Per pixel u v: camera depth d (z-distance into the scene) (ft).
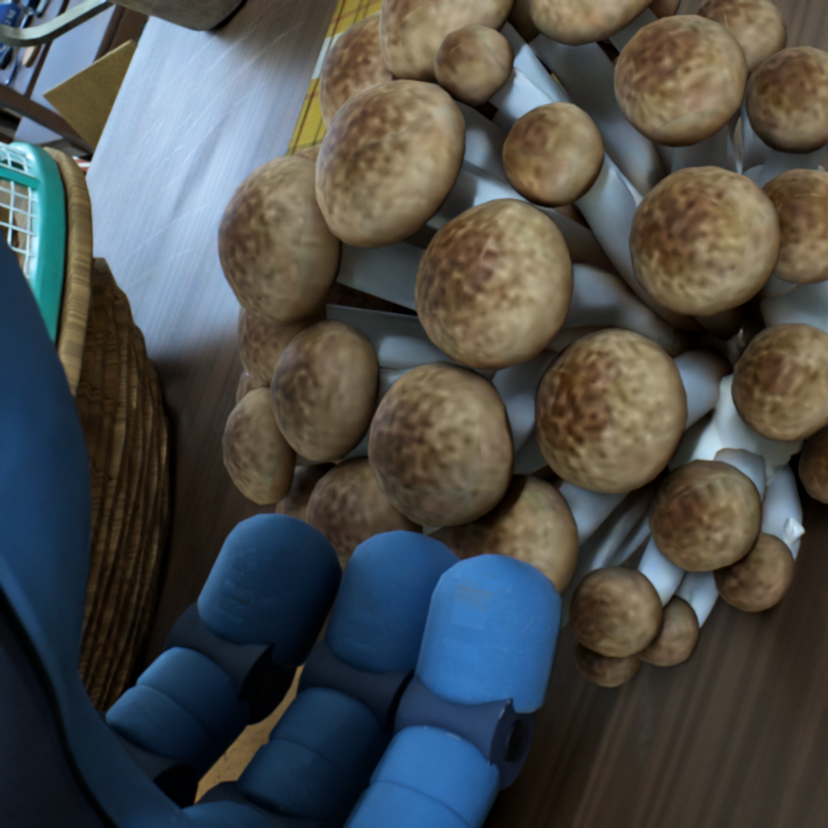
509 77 0.618
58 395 0.205
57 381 0.207
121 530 1.274
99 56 7.592
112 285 1.505
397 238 0.582
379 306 0.786
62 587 0.202
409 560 0.505
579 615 0.619
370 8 1.528
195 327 1.593
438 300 0.553
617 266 0.666
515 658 0.459
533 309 0.541
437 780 0.429
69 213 1.381
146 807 0.257
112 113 2.321
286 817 0.444
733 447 0.691
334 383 0.606
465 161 0.693
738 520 0.594
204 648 0.500
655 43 0.589
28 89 9.141
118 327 1.435
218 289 1.581
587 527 0.629
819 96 0.621
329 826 0.448
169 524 1.430
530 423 0.614
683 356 0.685
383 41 0.659
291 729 0.472
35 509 0.193
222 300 1.557
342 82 0.705
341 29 1.579
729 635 0.739
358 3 1.568
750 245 0.558
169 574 1.380
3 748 0.193
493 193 0.630
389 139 0.573
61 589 0.202
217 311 1.556
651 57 0.586
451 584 0.475
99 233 2.092
